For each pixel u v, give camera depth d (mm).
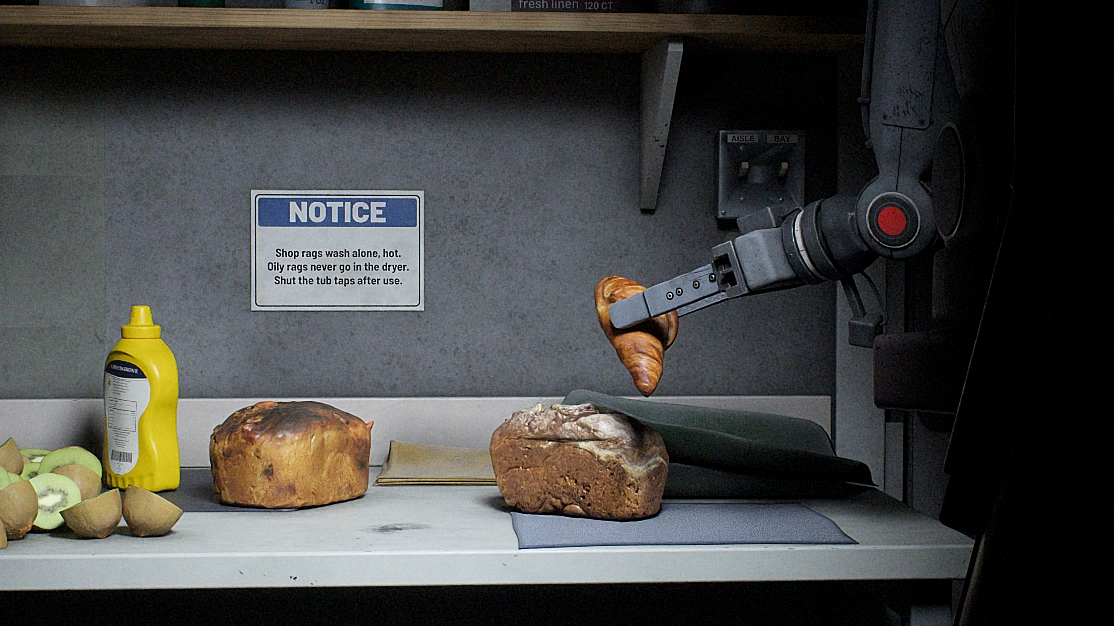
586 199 2324
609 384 2335
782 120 2340
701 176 2334
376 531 1804
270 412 1958
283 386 2302
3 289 2268
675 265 2336
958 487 1109
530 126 2314
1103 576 1066
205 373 2293
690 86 2329
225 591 2306
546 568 1712
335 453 1976
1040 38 1067
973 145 1254
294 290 2295
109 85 2270
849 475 2097
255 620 2310
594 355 2332
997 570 1089
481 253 2315
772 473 2049
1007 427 1088
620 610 2348
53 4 2067
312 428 1940
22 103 2261
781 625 2366
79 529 1746
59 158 2267
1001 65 1282
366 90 2296
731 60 2332
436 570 1704
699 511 1932
